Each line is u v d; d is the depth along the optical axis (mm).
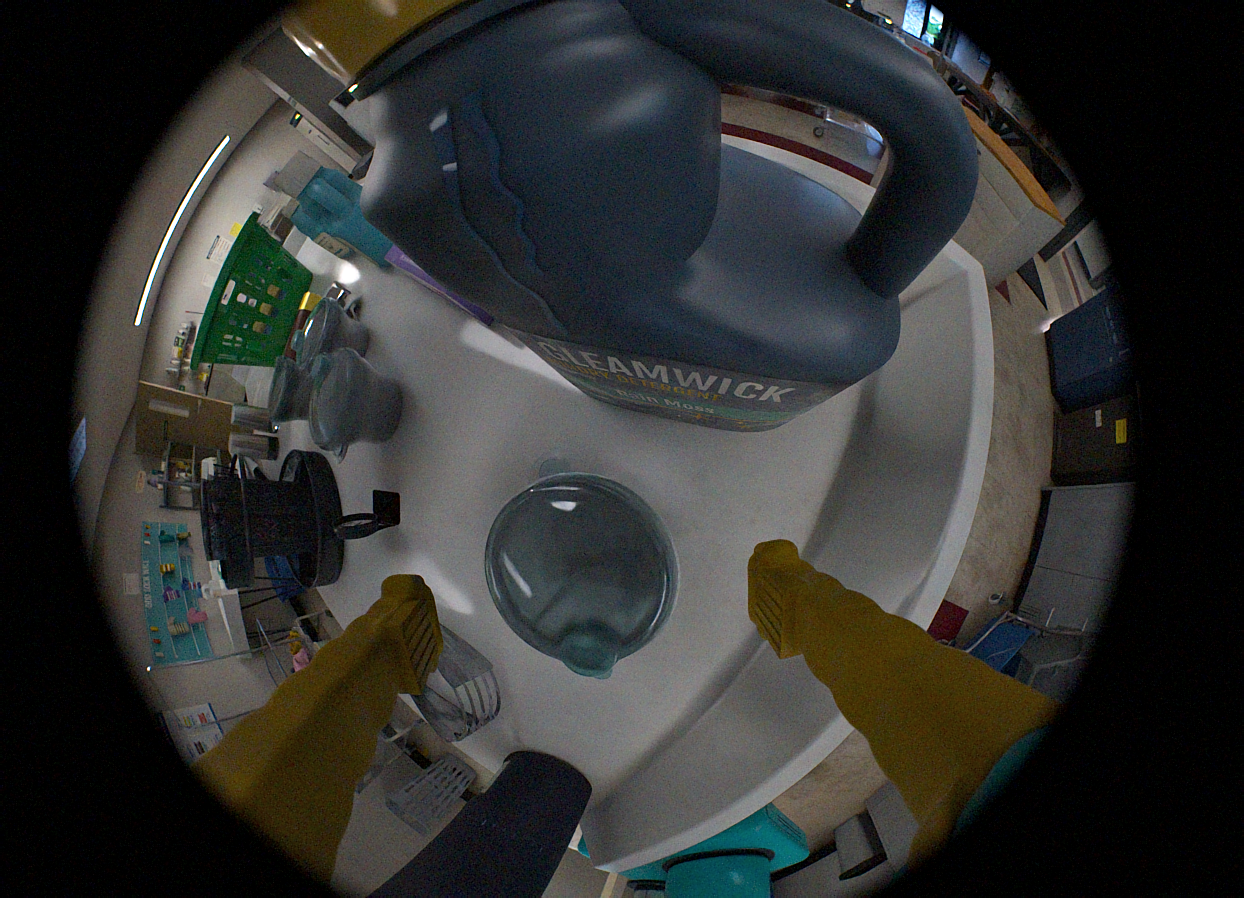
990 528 570
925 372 140
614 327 86
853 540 160
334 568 294
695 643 196
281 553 246
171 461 999
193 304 1278
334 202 207
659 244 59
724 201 71
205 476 1161
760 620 88
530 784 156
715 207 67
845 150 944
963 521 91
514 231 52
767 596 82
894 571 119
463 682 193
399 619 65
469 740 228
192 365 218
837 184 134
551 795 147
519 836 89
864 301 70
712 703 182
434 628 88
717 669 188
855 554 153
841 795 466
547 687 218
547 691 217
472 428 269
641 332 85
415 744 1135
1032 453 476
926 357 140
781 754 103
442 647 89
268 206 1803
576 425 243
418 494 278
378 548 288
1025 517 457
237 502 184
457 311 296
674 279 72
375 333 339
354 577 298
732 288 73
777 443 203
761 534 197
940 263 115
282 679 851
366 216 51
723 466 211
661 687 196
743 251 72
